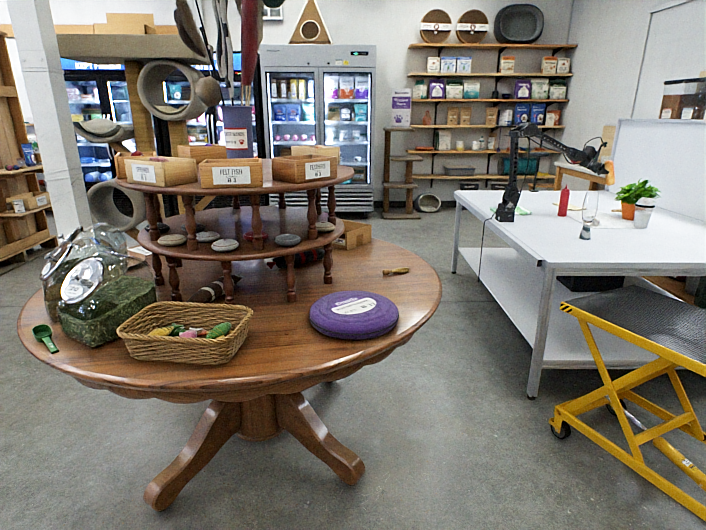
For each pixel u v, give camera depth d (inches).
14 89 160.93
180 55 115.01
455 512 63.16
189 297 60.40
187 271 70.19
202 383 41.56
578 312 68.89
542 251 83.87
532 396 87.65
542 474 69.82
